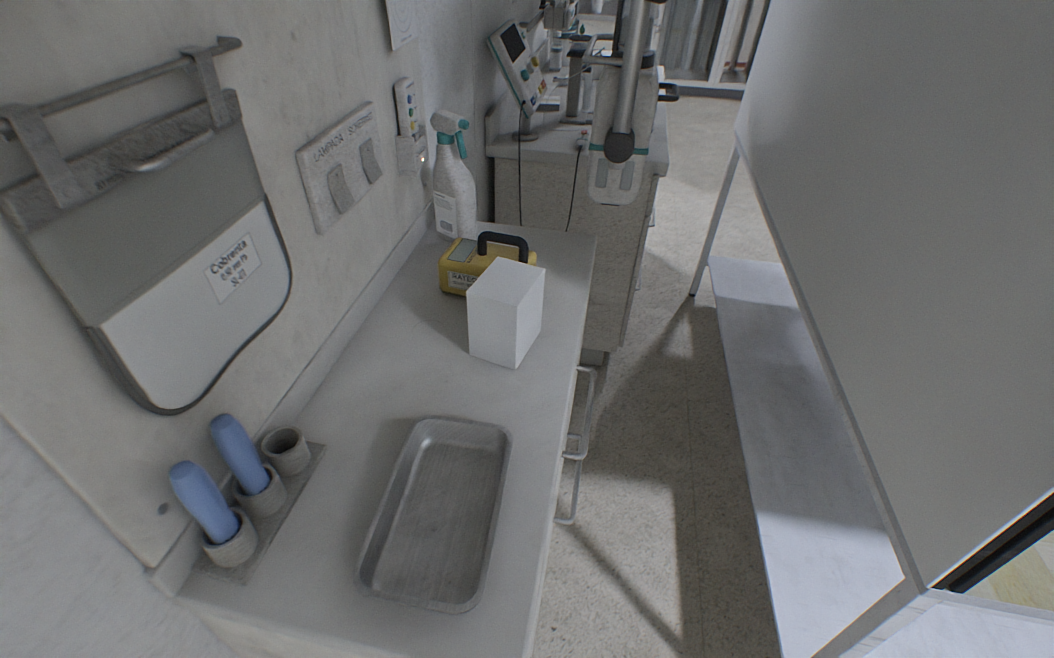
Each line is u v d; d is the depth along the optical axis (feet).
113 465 1.487
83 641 1.535
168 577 1.749
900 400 2.533
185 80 1.532
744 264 7.669
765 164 5.148
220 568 1.841
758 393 5.664
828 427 5.308
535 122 5.826
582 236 3.743
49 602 1.412
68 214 1.191
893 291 2.714
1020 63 2.070
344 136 2.381
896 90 2.950
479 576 1.772
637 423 6.278
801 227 4.036
